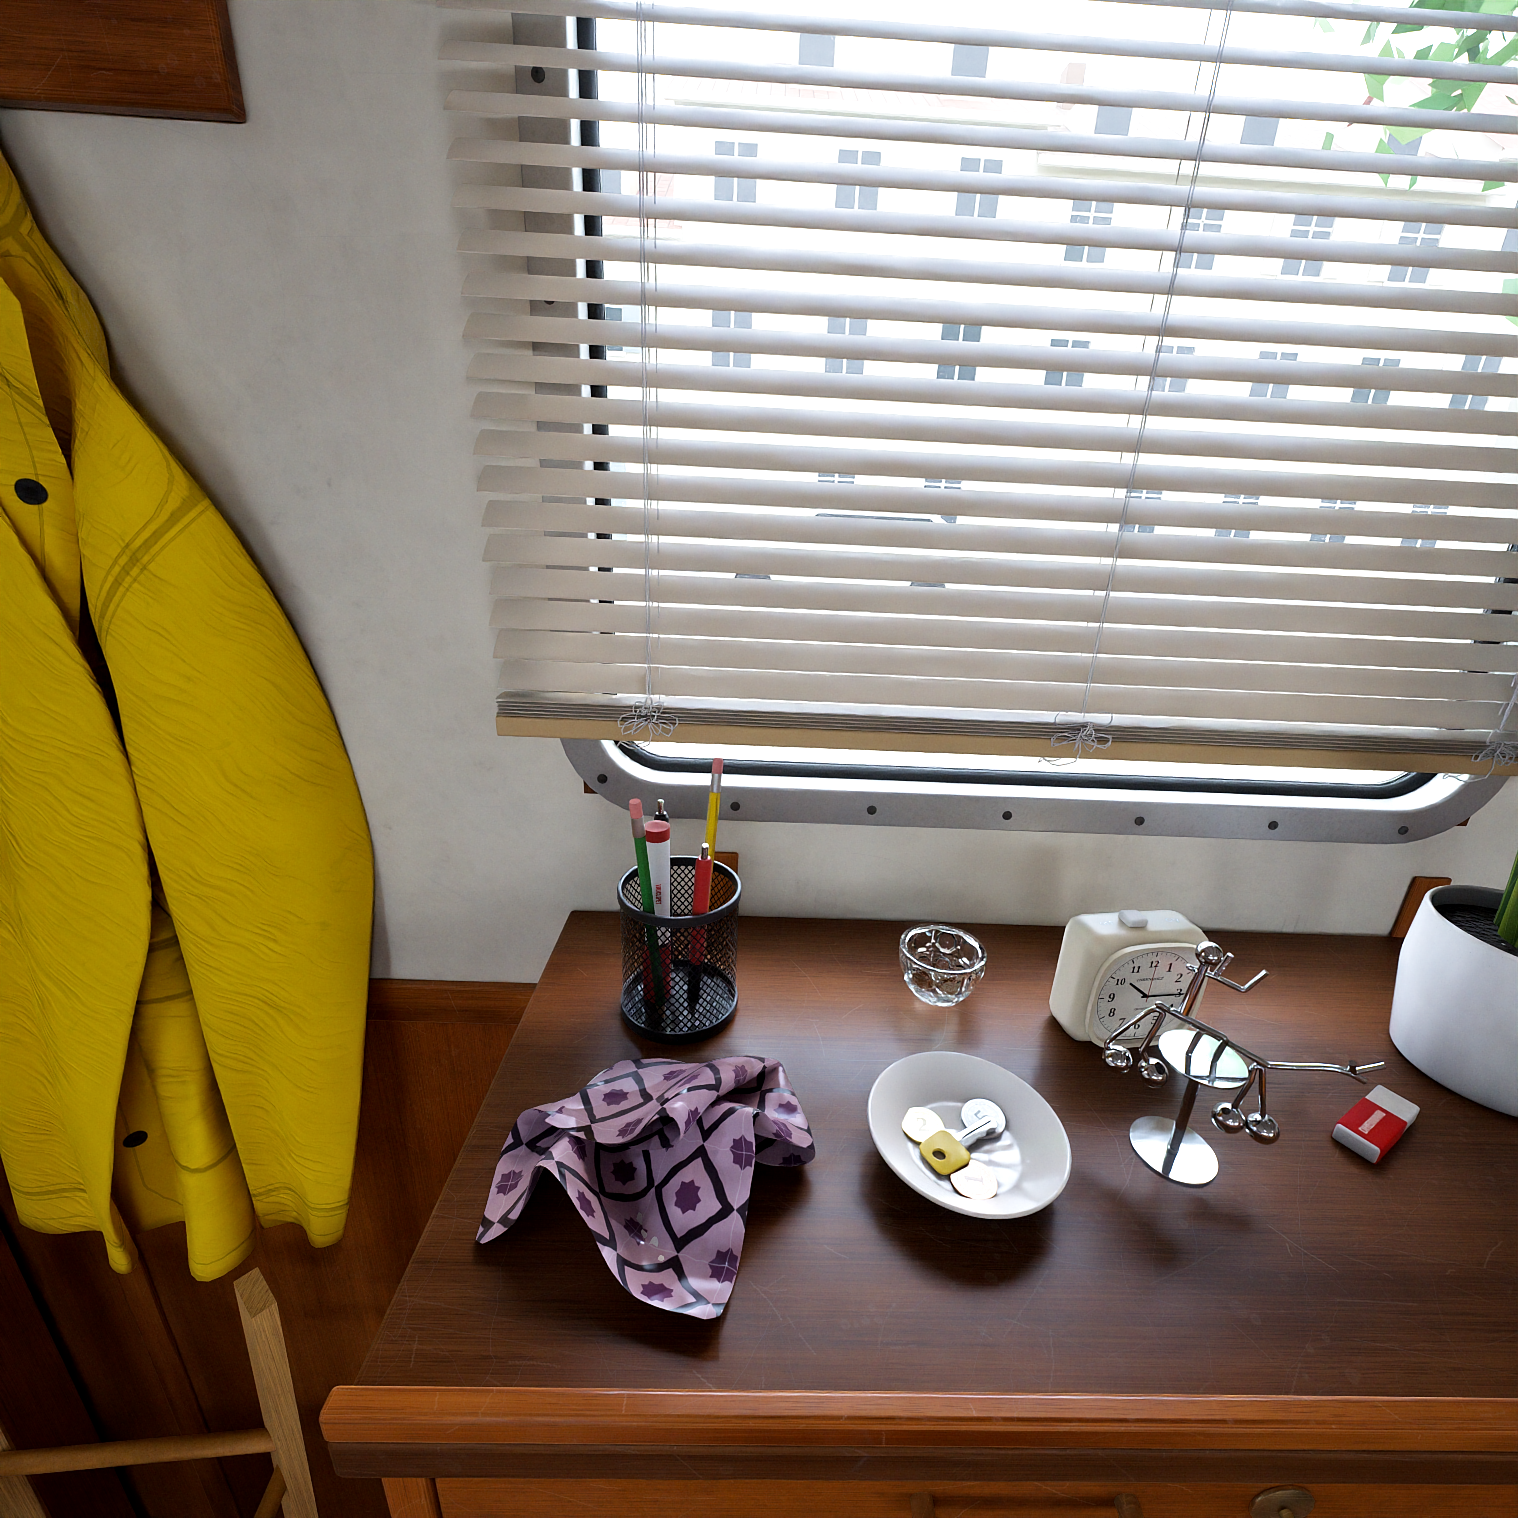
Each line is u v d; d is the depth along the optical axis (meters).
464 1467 0.276
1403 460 0.459
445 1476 0.277
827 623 0.498
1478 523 0.482
